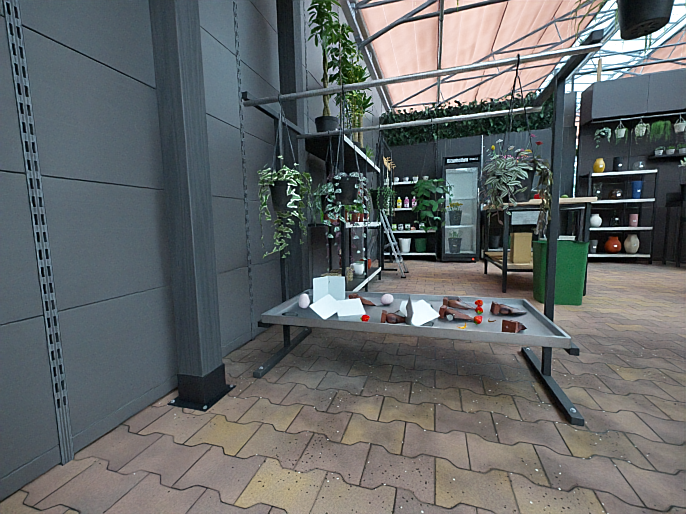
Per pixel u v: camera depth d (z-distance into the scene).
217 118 1.560
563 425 1.047
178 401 1.232
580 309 2.376
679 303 2.485
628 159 4.837
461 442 0.976
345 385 1.334
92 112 0.992
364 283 2.880
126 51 1.099
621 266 4.423
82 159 0.965
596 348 1.660
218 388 1.278
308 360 1.587
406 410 1.147
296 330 2.043
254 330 1.892
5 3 0.792
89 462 0.931
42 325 0.870
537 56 0.992
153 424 1.101
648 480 0.824
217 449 0.970
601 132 4.595
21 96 0.822
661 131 4.423
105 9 1.030
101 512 0.766
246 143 1.800
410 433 1.022
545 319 1.263
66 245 0.925
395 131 6.002
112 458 0.944
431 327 1.184
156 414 1.160
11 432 0.810
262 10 1.957
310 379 1.392
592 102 4.611
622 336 1.820
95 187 1.002
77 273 0.954
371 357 1.606
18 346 0.821
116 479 0.865
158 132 1.228
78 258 0.956
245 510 0.761
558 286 2.499
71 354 0.939
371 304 1.621
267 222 2.032
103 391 1.031
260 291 1.958
